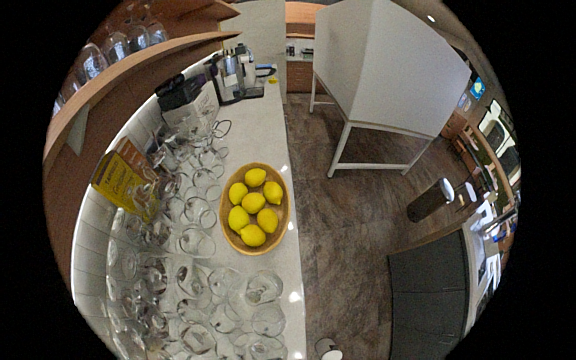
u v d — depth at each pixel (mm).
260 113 713
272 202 409
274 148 567
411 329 398
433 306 331
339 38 742
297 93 2905
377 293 937
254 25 1296
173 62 471
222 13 584
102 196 206
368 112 895
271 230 352
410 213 1305
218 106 746
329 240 1296
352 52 654
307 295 1024
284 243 379
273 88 901
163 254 341
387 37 391
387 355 429
